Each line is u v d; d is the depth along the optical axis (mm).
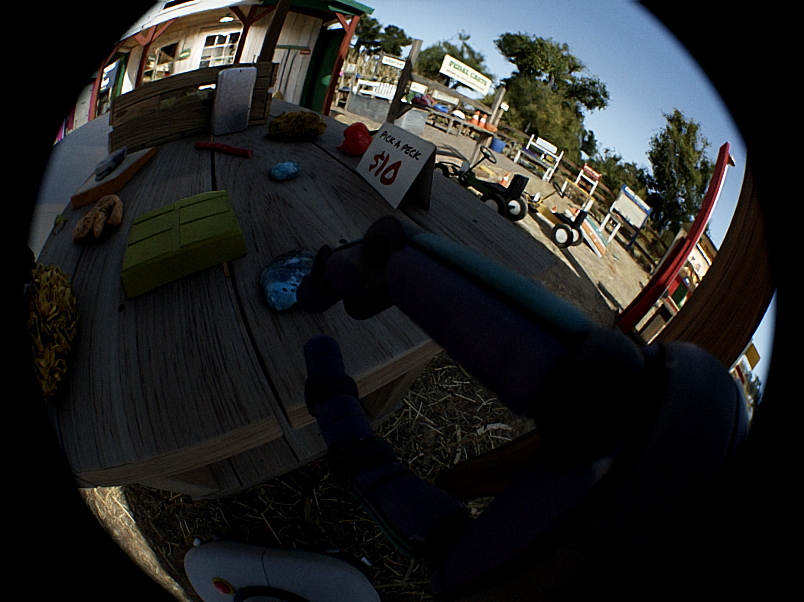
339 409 60
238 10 954
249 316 101
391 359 110
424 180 212
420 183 219
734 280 66
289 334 102
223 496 331
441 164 2324
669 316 1341
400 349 114
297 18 2095
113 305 67
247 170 198
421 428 768
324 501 515
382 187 220
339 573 233
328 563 254
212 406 68
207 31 1270
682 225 3675
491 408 886
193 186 158
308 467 577
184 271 98
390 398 452
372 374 107
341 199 196
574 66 12913
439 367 964
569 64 13323
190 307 91
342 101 5945
